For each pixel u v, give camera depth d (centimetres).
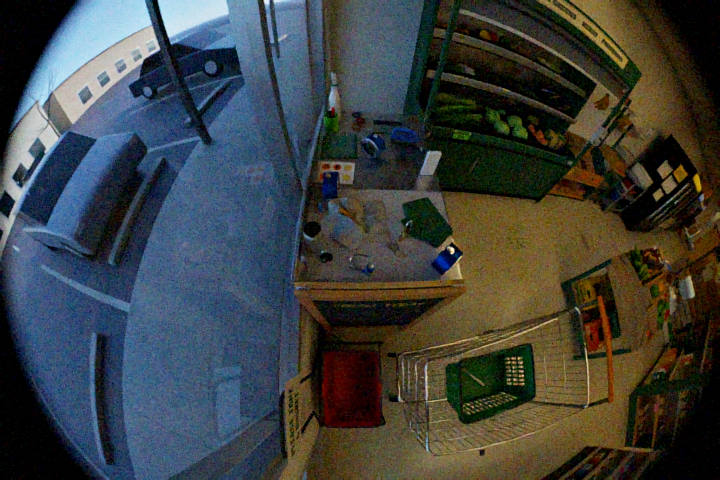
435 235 81.1
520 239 191.2
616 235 213.5
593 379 114.7
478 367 91.2
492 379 87.6
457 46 129.6
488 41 104.9
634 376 101.2
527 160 160.0
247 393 113.0
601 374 115.4
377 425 81.1
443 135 145.3
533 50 114.7
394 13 110.5
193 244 164.0
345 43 133.8
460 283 67.5
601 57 59.0
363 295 63.8
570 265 180.2
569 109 143.3
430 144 156.2
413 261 77.7
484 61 137.7
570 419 97.9
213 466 29.2
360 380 110.8
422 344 141.5
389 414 115.6
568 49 68.3
